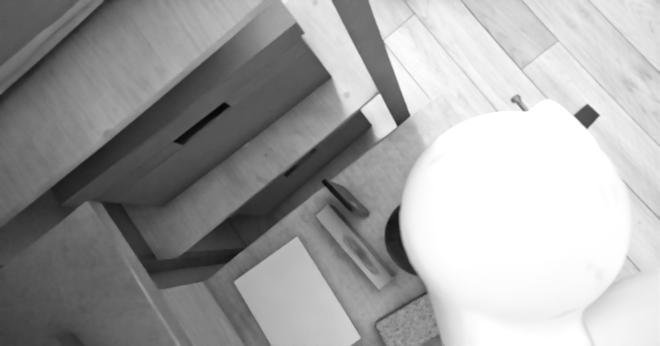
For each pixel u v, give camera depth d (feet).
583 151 0.597
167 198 3.110
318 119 3.036
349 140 4.348
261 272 3.262
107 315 1.537
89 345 1.540
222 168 3.130
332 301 3.158
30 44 1.574
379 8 6.287
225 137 2.863
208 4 1.628
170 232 3.162
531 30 5.920
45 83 1.716
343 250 3.210
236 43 2.302
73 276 1.568
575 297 0.604
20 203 1.700
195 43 1.627
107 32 1.688
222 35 1.611
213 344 2.970
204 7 1.630
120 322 1.527
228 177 3.118
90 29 1.700
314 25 3.087
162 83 1.638
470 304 0.637
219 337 3.074
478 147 0.618
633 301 0.642
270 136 3.087
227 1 1.616
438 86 6.069
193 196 3.152
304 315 3.185
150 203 3.027
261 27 2.285
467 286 0.631
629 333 0.618
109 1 1.695
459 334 0.654
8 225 2.487
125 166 2.437
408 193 0.662
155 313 1.509
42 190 1.711
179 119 2.358
